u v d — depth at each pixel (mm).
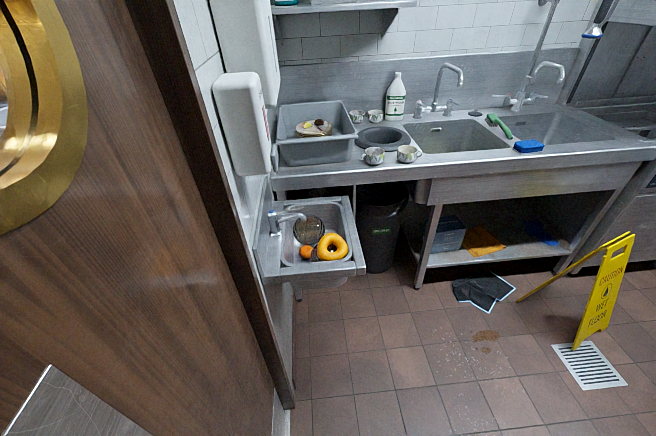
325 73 1560
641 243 1628
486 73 1632
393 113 1636
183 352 430
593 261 1695
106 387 277
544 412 1272
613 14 1417
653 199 1419
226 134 584
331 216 1129
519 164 1242
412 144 1411
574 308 1660
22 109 250
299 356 1510
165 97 451
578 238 1644
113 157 315
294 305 1631
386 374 1423
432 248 1701
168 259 411
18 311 203
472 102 1730
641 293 1719
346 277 947
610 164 1294
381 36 1491
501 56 1583
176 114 469
